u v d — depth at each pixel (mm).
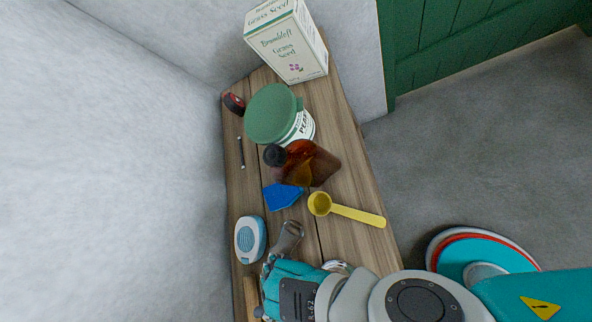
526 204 815
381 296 107
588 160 755
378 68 743
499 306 85
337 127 432
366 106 1022
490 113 931
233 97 560
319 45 421
